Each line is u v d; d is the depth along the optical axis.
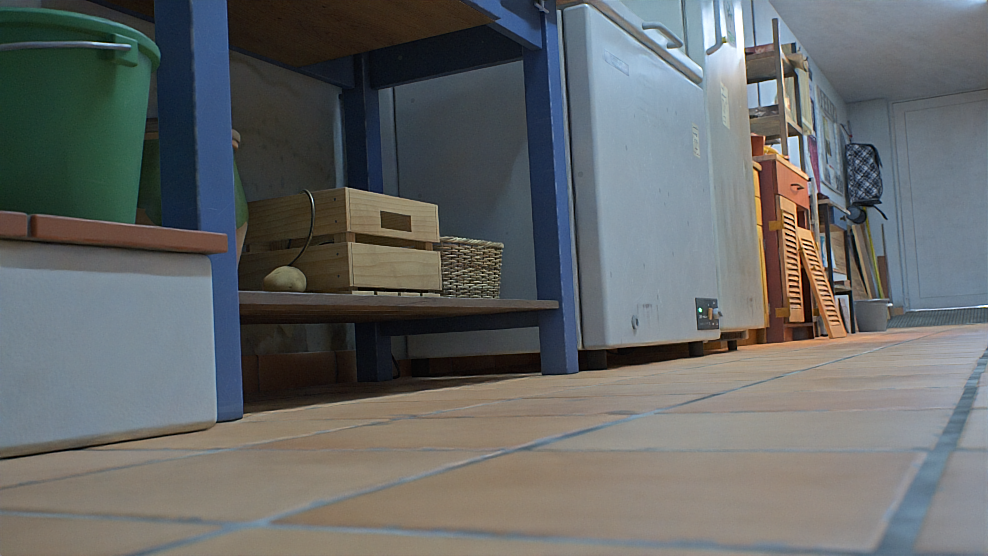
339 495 0.487
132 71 0.952
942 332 4.725
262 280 1.531
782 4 7.332
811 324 4.969
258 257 1.536
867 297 9.376
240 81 2.022
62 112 0.894
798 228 4.784
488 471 0.543
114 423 0.875
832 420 0.720
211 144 1.112
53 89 0.889
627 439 0.672
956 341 2.843
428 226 1.667
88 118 0.910
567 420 0.853
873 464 0.488
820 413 0.783
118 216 0.945
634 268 2.243
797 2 7.307
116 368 0.882
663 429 0.727
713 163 2.977
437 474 0.542
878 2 7.414
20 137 0.882
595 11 2.150
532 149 2.008
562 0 2.069
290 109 2.160
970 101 10.393
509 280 2.181
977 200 10.345
